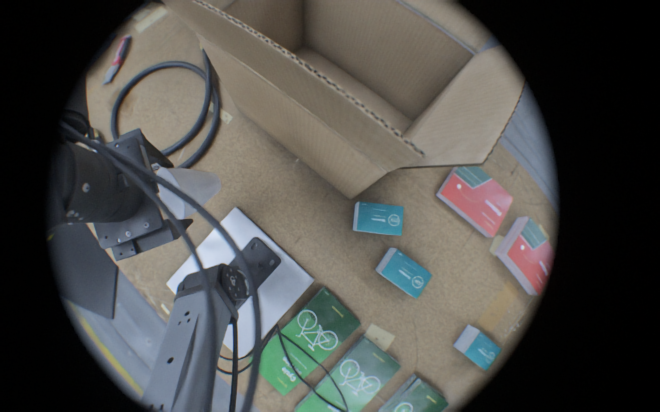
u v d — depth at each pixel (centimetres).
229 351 42.9
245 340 42.1
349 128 19.5
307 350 41.2
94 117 50.0
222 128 48.4
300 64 14.1
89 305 128.3
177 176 29.1
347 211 45.6
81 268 131.4
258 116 41.3
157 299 44.4
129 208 19.9
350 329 41.4
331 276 44.1
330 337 41.3
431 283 43.4
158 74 50.7
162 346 21.3
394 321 42.8
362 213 41.8
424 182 45.9
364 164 26.8
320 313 41.9
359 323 41.5
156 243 23.5
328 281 44.0
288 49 47.0
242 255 11.1
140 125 49.2
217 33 20.5
